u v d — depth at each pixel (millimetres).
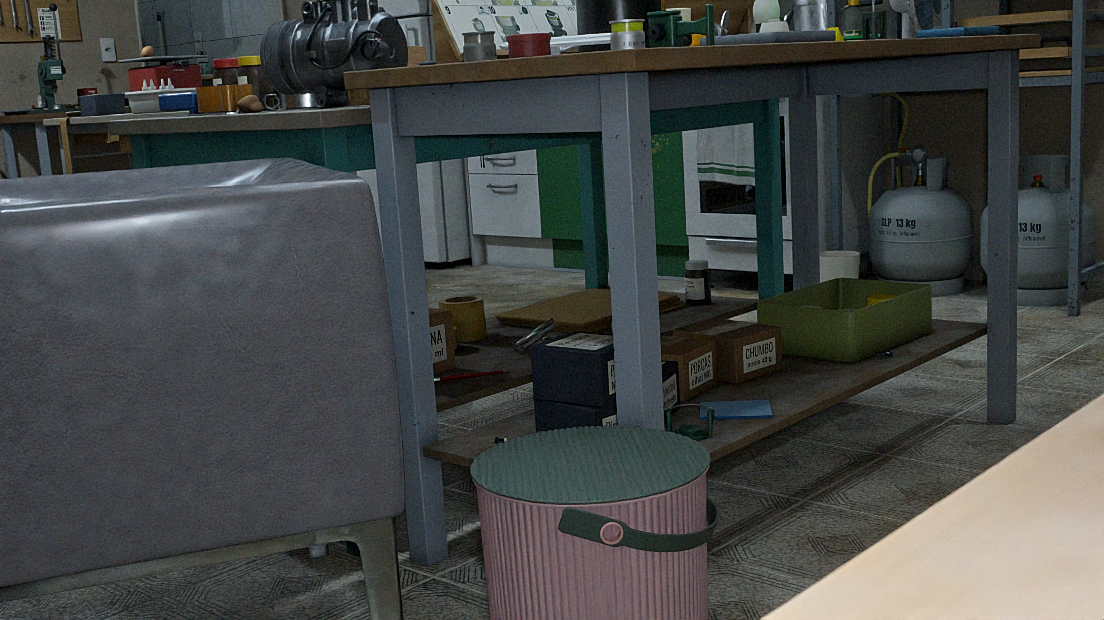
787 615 170
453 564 2136
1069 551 186
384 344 1490
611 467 1553
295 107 2429
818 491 2388
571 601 1473
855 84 2849
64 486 1388
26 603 2080
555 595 1478
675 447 1619
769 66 2825
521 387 3345
